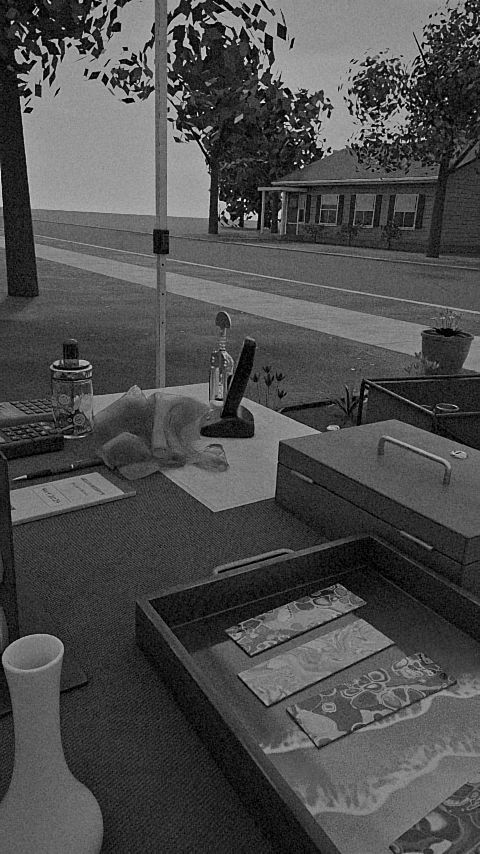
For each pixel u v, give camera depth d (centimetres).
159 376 228.3
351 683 49.8
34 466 91.1
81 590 62.1
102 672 51.3
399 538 64.5
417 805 40.2
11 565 43.5
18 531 72.7
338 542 64.5
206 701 43.4
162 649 49.3
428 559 61.7
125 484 84.6
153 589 62.8
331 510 73.0
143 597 53.7
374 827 38.6
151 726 46.2
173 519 77.3
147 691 49.5
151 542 71.7
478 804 40.3
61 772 34.4
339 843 37.5
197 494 84.3
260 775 37.9
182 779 42.1
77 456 95.5
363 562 67.0
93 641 54.9
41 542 70.6
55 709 33.1
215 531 74.8
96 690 49.4
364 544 66.2
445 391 261.1
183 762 43.4
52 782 33.8
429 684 50.2
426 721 46.8
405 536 63.1
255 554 70.2
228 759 41.5
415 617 58.9
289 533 75.3
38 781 33.4
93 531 73.5
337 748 44.0
